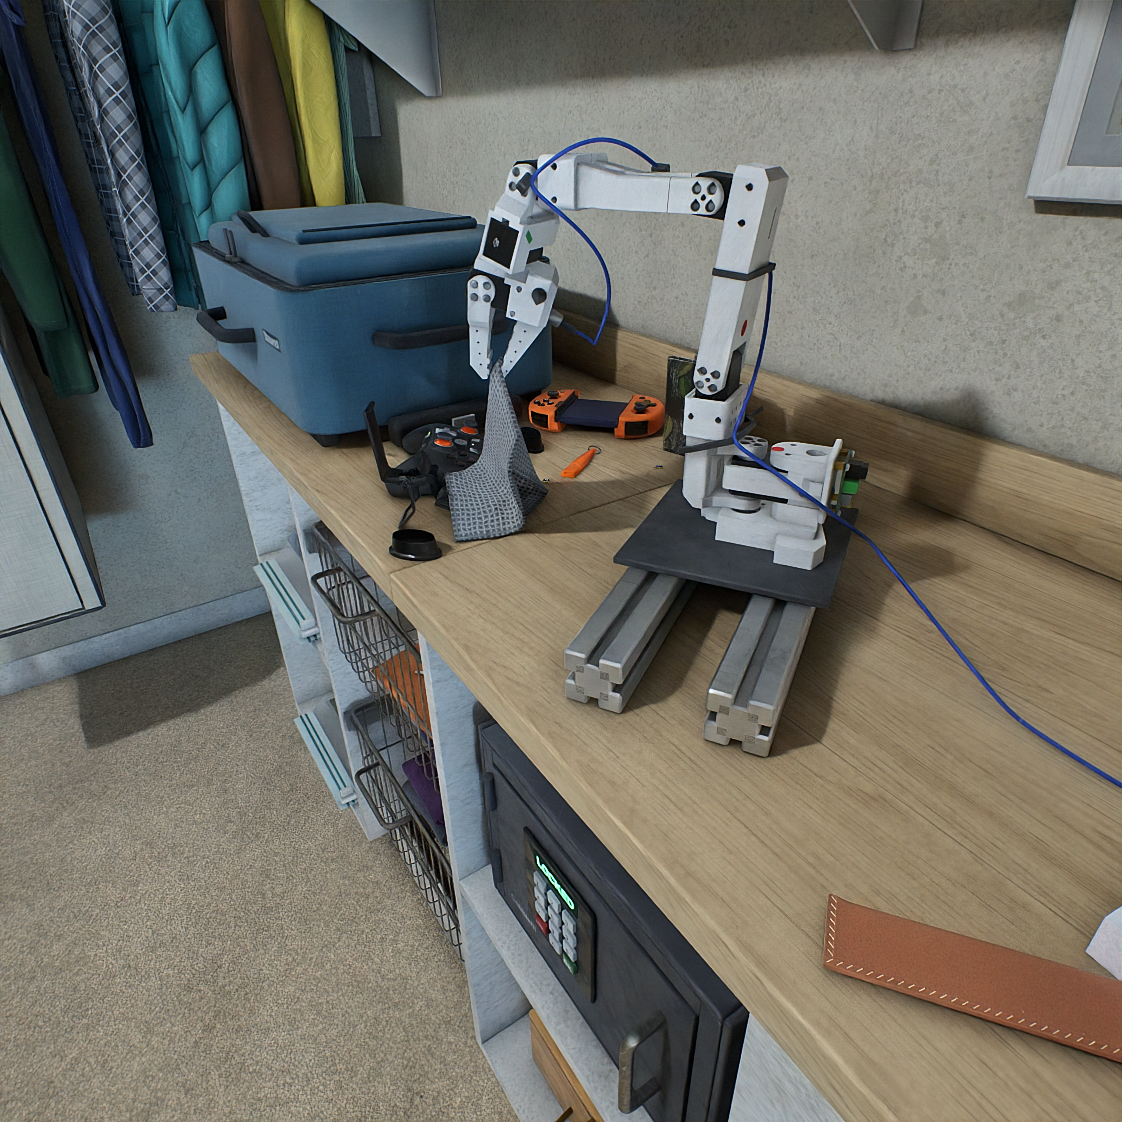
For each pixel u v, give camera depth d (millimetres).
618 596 528
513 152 1164
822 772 435
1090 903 359
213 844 1495
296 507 1034
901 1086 293
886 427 741
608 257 1047
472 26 1156
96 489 1840
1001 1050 303
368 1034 1174
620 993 623
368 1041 1165
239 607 2165
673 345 970
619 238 1016
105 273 1669
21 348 1641
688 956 527
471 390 939
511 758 696
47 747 1743
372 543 688
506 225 536
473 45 1169
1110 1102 287
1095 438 604
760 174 453
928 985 318
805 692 496
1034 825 399
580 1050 708
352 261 822
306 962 1278
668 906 385
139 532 1938
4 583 1309
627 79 917
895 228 691
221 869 1444
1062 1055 301
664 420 853
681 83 849
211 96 1209
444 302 872
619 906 576
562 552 666
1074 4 533
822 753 448
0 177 1114
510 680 513
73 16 1074
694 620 571
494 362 941
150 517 1937
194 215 1290
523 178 509
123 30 1278
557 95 1036
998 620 563
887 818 405
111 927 1342
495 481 729
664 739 461
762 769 438
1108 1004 310
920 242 675
